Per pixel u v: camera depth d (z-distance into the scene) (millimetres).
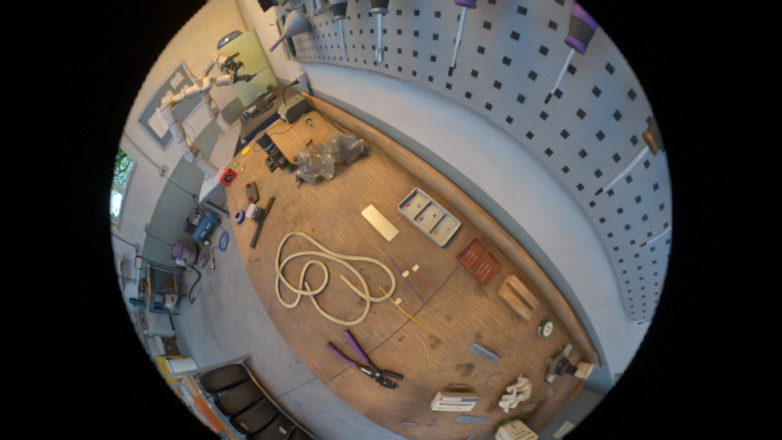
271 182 536
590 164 97
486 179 322
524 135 168
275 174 550
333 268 412
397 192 492
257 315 1070
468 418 190
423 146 413
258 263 415
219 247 1329
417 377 287
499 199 327
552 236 243
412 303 372
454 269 400
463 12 68
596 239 137
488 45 106
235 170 593
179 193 832
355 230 451
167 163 525
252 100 889
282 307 365
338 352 312
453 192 415
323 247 426
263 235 452
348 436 525
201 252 1231
